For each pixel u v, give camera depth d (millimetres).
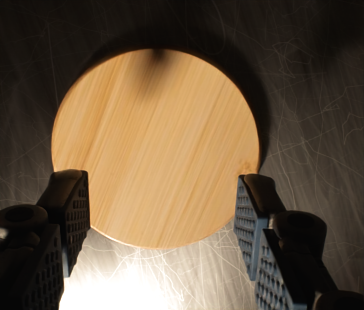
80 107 205
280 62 213
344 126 221
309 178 226
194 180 214
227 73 205
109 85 203
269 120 219
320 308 97
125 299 238
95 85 203
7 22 205
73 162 210
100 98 204
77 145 208
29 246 116
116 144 209
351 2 208
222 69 204
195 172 213
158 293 238
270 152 223
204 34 209
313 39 211
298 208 230
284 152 223
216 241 232
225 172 214
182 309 240
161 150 210
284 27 210
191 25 208
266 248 123
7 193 223
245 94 208
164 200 216
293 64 214
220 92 205
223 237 232
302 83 216
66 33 207
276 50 212
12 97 213
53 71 211
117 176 212
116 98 204
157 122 207
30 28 206
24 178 221
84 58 210
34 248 116
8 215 129
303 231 129
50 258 118
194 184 214
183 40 209
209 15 207
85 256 232
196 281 237
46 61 209
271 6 207
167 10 206
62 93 213
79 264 233
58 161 210
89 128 207
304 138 222
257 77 214
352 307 97
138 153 210
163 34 209
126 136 208
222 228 231
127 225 218
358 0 208
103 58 202
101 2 204
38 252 115
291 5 207
